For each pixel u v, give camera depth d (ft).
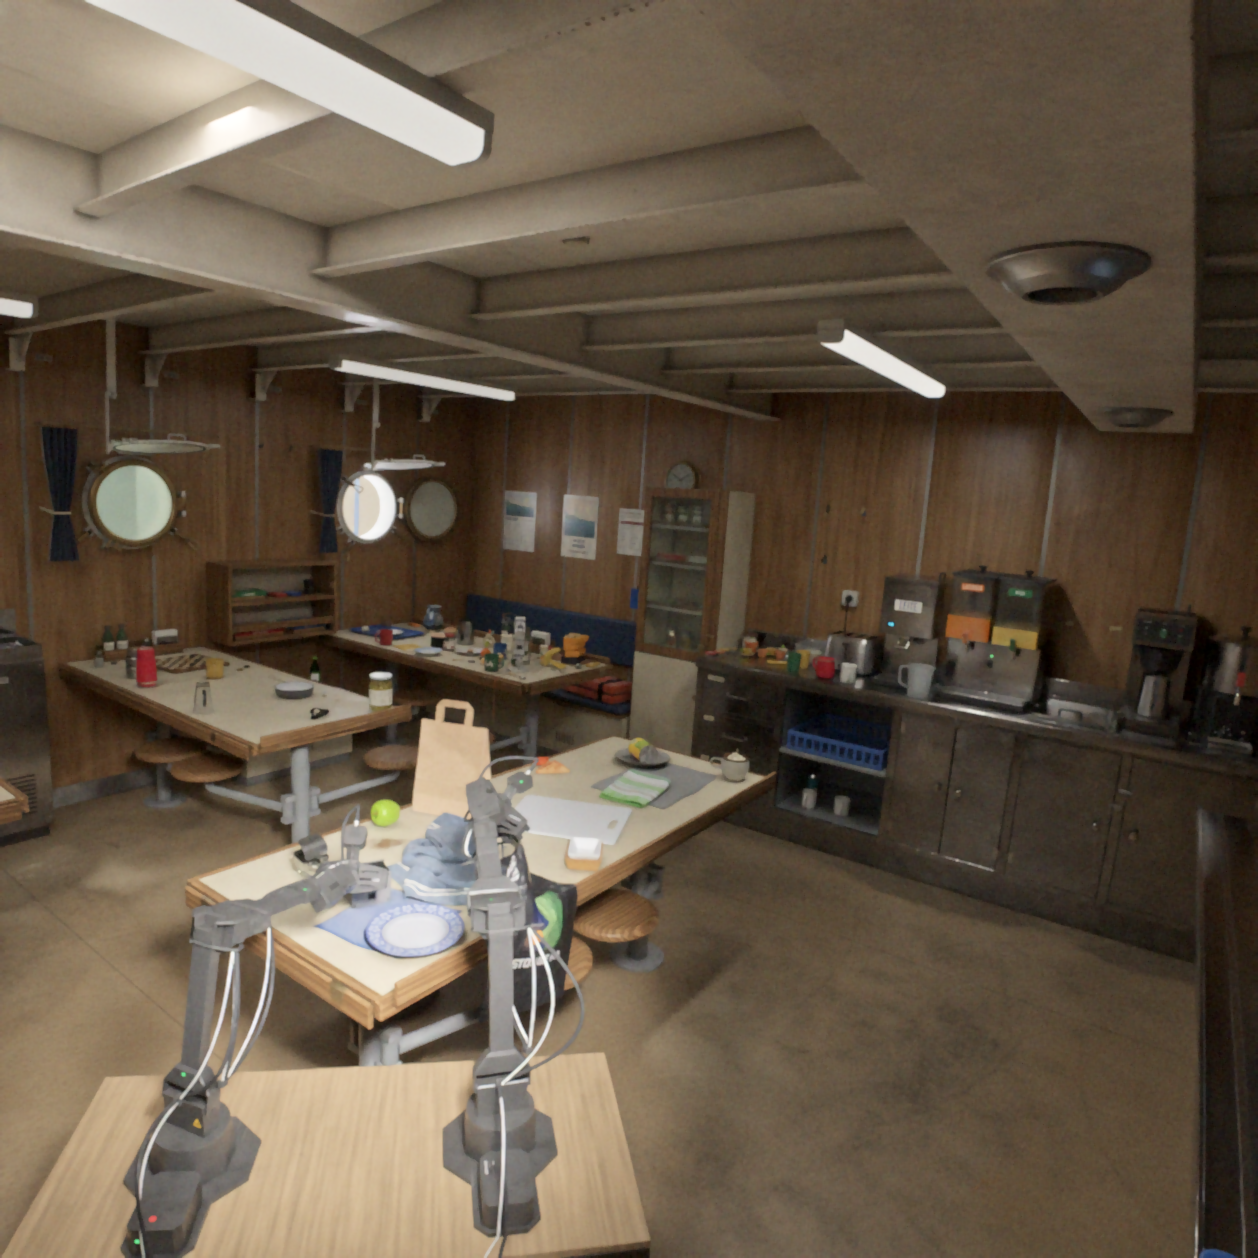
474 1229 4.226
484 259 8.312
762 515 15.805
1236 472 11.458
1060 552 12.899
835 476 14.903
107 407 11.982
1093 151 2.375
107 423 12.021
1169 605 12.102
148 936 9.915
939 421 13.769
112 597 13.677
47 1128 6.840
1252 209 5.178
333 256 7.450
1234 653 10.859
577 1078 5.435
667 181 5.410
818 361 11.049
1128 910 11.078
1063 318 4.423
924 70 2.014
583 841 7.516
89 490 13.019
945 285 8.076
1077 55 1.876
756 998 9.592
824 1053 8.668
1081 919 11.586
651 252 7.708
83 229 5.855
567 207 5.896
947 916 11.826
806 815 13.833
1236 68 3.631
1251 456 11.335
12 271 9.739
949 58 1.947
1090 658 12.792
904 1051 8.763
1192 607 11.933
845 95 2.179
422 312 8.527
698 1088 8.032
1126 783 10.965
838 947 10.826
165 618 14.476
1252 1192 3.707
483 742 8.070
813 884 12.610
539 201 6.036
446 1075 5.373
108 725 13.910
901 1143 7.436
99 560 13.420
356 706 11.852
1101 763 11.124
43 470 12.537
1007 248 3.340
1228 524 11.576
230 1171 4.420
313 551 16.780
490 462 19.729
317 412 16.379
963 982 10.146
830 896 12.250
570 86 4.545
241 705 11.489
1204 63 2.179
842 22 1.835
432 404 18.304
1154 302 3.936
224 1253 3.952
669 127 4.996
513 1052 4.749
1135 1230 6.530
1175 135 2.218
